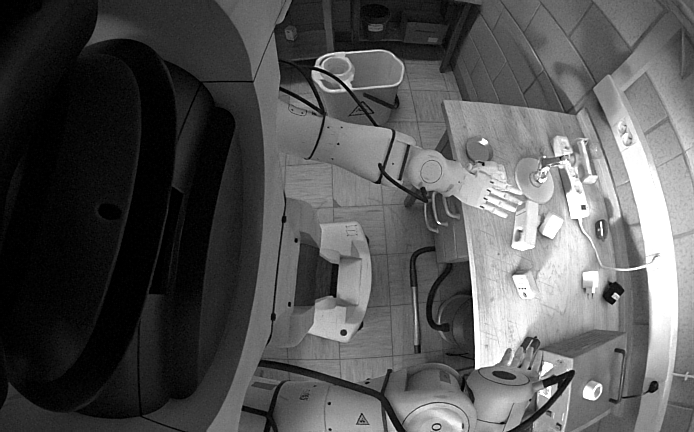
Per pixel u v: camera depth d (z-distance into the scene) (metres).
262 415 0.227
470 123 0.724
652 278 0.417
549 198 0.654
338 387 0.258
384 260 1.517
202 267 0.085
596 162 0.677
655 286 0.402
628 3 0.327
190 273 0.084
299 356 1.382
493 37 1.207
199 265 0.085
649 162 0.431
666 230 0.381
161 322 0.072
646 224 0.452
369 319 1.433
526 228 0.578
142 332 0.063
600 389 0.357
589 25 0.539
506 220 0.647
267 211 0.146
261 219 0.137
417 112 1.770
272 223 0.163
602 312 0.565
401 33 1.737
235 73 0.083
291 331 0.309
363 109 0.481
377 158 0.439
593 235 0.629
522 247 0.597
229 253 0.110
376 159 0.440
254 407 0.240
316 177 1.652
